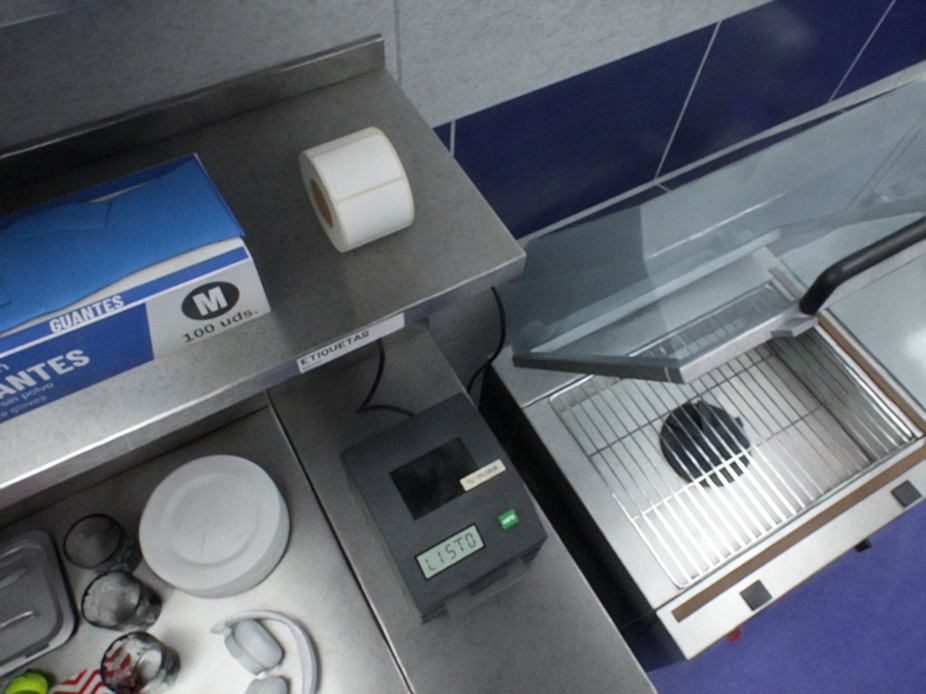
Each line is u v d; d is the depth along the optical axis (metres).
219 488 0.997
